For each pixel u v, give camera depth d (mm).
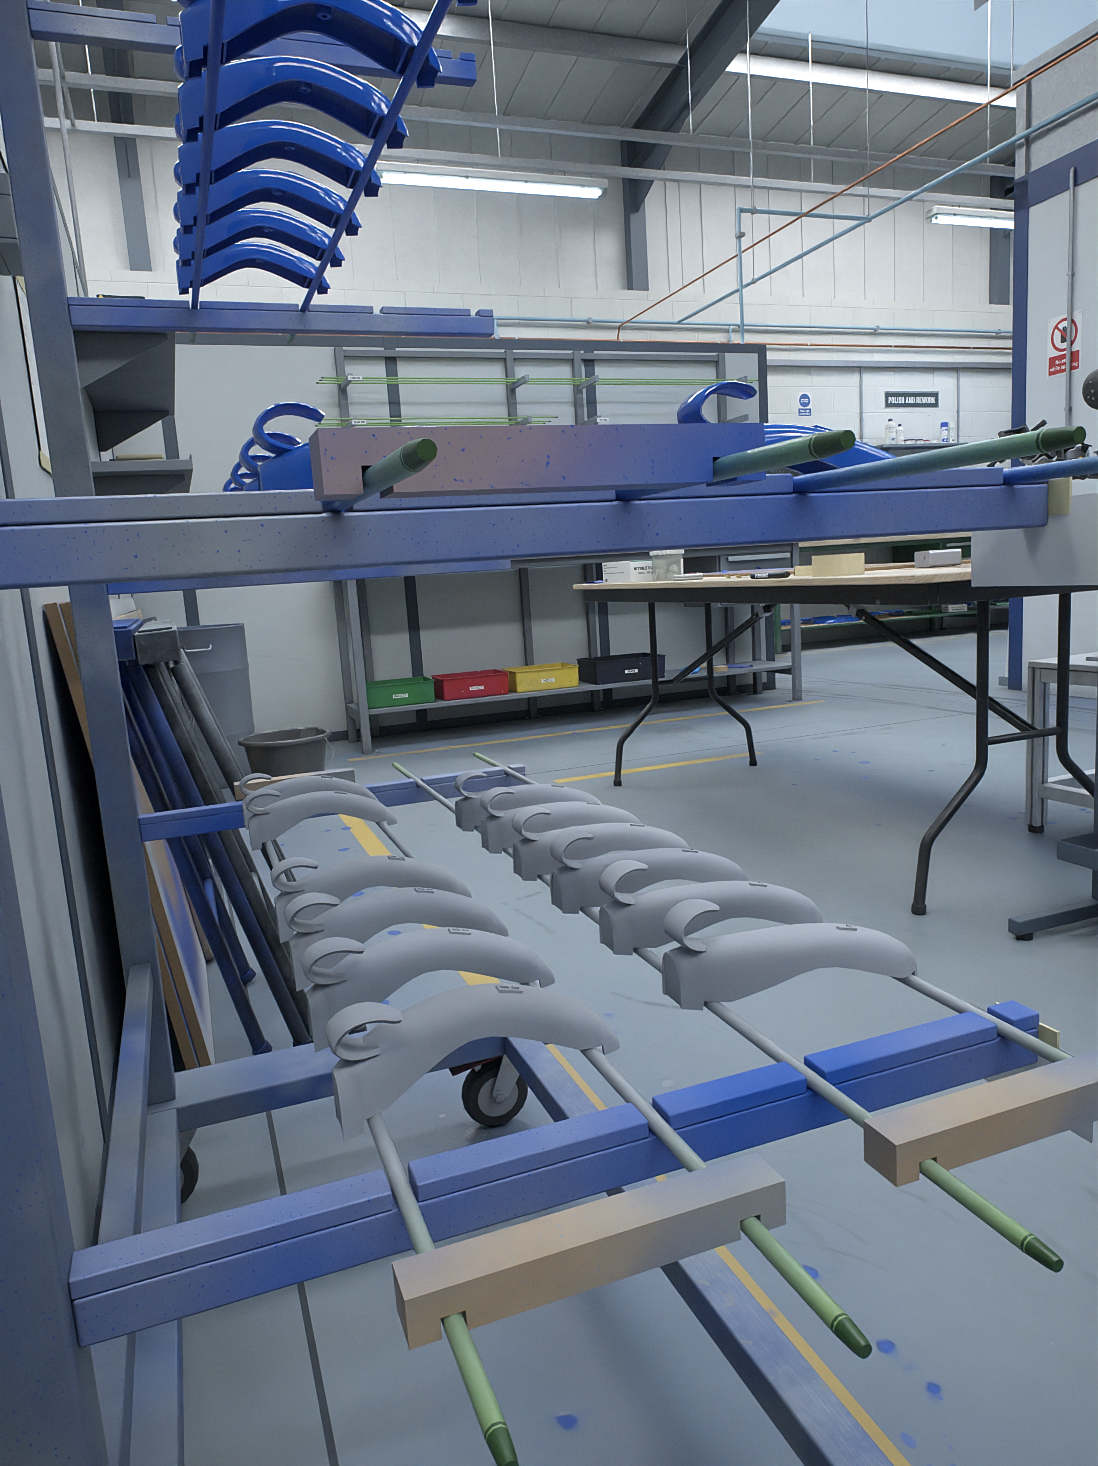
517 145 7690
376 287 7346
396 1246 437
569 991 1892
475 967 641
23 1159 368
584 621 5533
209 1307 411
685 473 349
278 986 1655
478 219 7648
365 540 392
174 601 4769
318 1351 1042
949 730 4310
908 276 9093
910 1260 1118
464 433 319
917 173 8982
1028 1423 902
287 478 481
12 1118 365
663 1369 989
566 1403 956
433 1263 371
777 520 457
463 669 5323
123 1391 562
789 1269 373
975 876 2395
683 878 784
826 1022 1699
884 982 1841
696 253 8331
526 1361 1010
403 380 4871
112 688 1166
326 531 386
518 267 7818
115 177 6765
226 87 700
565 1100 1194
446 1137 1425
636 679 5184
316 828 3299
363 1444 925
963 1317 1031
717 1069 1566
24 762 1121
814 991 1823
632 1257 385
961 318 9216
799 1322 1038
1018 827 2782
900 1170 428
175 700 1905
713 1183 407
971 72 7778
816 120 8203
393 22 624
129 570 364
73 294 3121
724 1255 1145
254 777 1137
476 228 7663
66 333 1101
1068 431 320
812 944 595
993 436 9525
